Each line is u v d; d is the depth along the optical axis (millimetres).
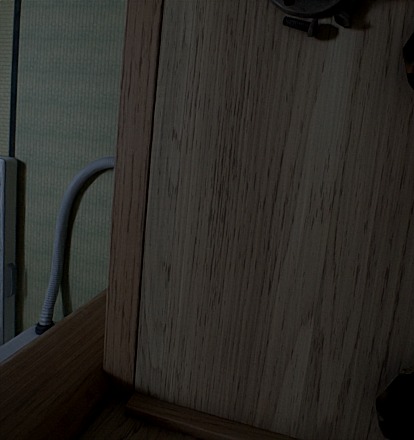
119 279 243
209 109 216
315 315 213
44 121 1150
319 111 200
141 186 231
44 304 1135
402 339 202
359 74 193
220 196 220
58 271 1156
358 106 195
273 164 210
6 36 1153
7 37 1153
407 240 196
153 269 236
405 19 185
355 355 210
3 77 1172
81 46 1089
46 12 1107
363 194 199
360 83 194
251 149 212
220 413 236
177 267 232
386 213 197
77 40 1090
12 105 1174
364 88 193
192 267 229
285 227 212
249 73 208
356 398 212
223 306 227
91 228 1147
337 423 217
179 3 213
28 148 1176
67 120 1128
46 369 243
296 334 217
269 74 205
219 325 229
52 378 235
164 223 231
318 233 208
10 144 1192
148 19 218
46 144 1157
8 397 213
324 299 211
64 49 1105
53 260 1151
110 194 1117
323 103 199
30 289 1236
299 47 199
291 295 215
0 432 186
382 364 206
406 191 194
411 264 197
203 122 218
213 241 224
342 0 187
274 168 210
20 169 1193
